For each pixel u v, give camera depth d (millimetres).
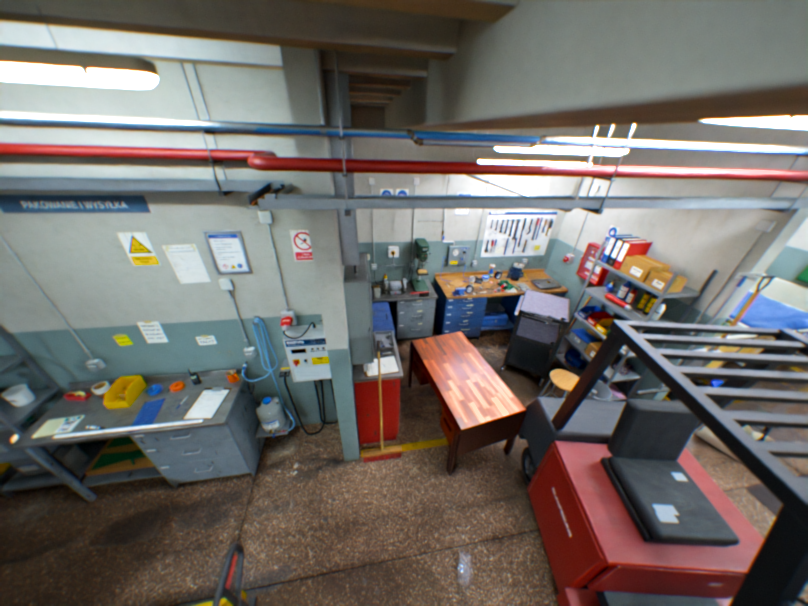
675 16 343
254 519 2383
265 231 1987
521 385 3797
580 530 1752
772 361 1355
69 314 2068
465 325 4380
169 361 2428
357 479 2688
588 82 473
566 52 517
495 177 3890
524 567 2176
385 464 2820
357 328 2212
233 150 1605
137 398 2324
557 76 542
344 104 1486
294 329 2387
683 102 378
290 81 1207
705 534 1528
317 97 1251
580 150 2344
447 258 4424
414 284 4332
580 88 490
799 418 1056
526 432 2601
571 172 1490
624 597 1725
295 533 2309
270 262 2112
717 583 1596
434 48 1017
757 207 1792
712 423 1039
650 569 1527
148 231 1863
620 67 416
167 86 1506
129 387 2263
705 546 1590
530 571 2157
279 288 2236
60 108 1482
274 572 2101
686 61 335
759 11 274
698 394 1122
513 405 2582
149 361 2394
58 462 2348
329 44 993
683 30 336
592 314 3540
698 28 322
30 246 1796
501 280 4389
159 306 2150
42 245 1804
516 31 663
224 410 2254
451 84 1100
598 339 3751
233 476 2672
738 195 2381
